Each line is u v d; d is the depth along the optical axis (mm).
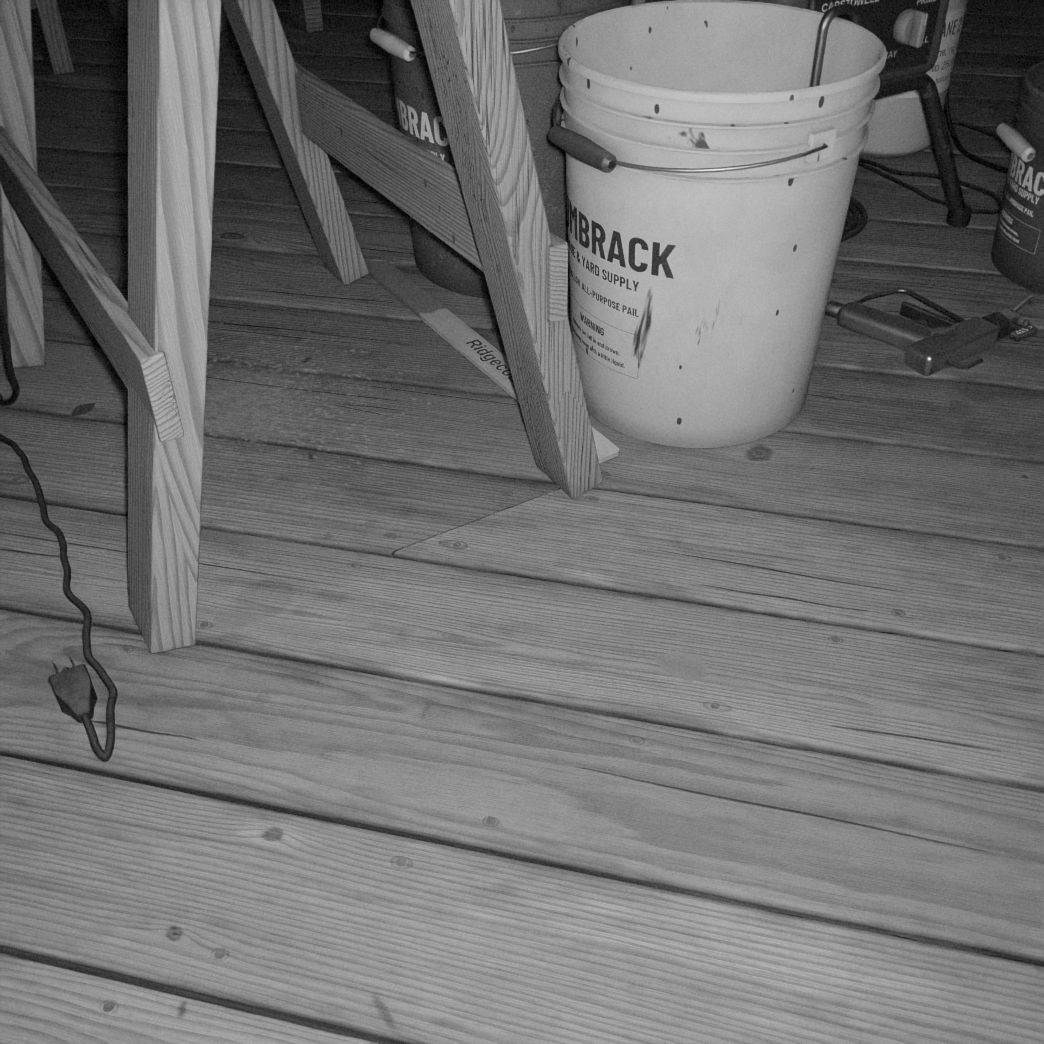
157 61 688
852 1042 679
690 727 880
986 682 909
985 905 751
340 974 716
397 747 861
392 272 1480
